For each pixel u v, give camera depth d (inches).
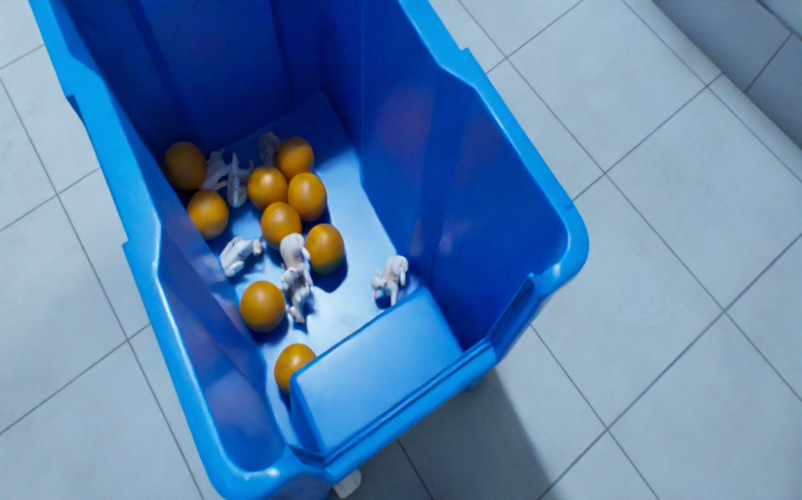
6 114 31.09
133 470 24.97
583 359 26.89
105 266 28.18
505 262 19.37
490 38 33.40
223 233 28.74
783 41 29.15
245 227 28.87
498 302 21.22
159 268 14.72
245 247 26.91
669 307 27.84
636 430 25.82
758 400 26.37
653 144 31.01
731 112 31.78
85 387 26.16
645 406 26.19
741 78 31.91
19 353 26.66
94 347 26.80
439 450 25.37
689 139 31.15
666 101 31.98
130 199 15.34
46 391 26.08
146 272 14.64
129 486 24.74
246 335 24.37
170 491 24.69
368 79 22.91
